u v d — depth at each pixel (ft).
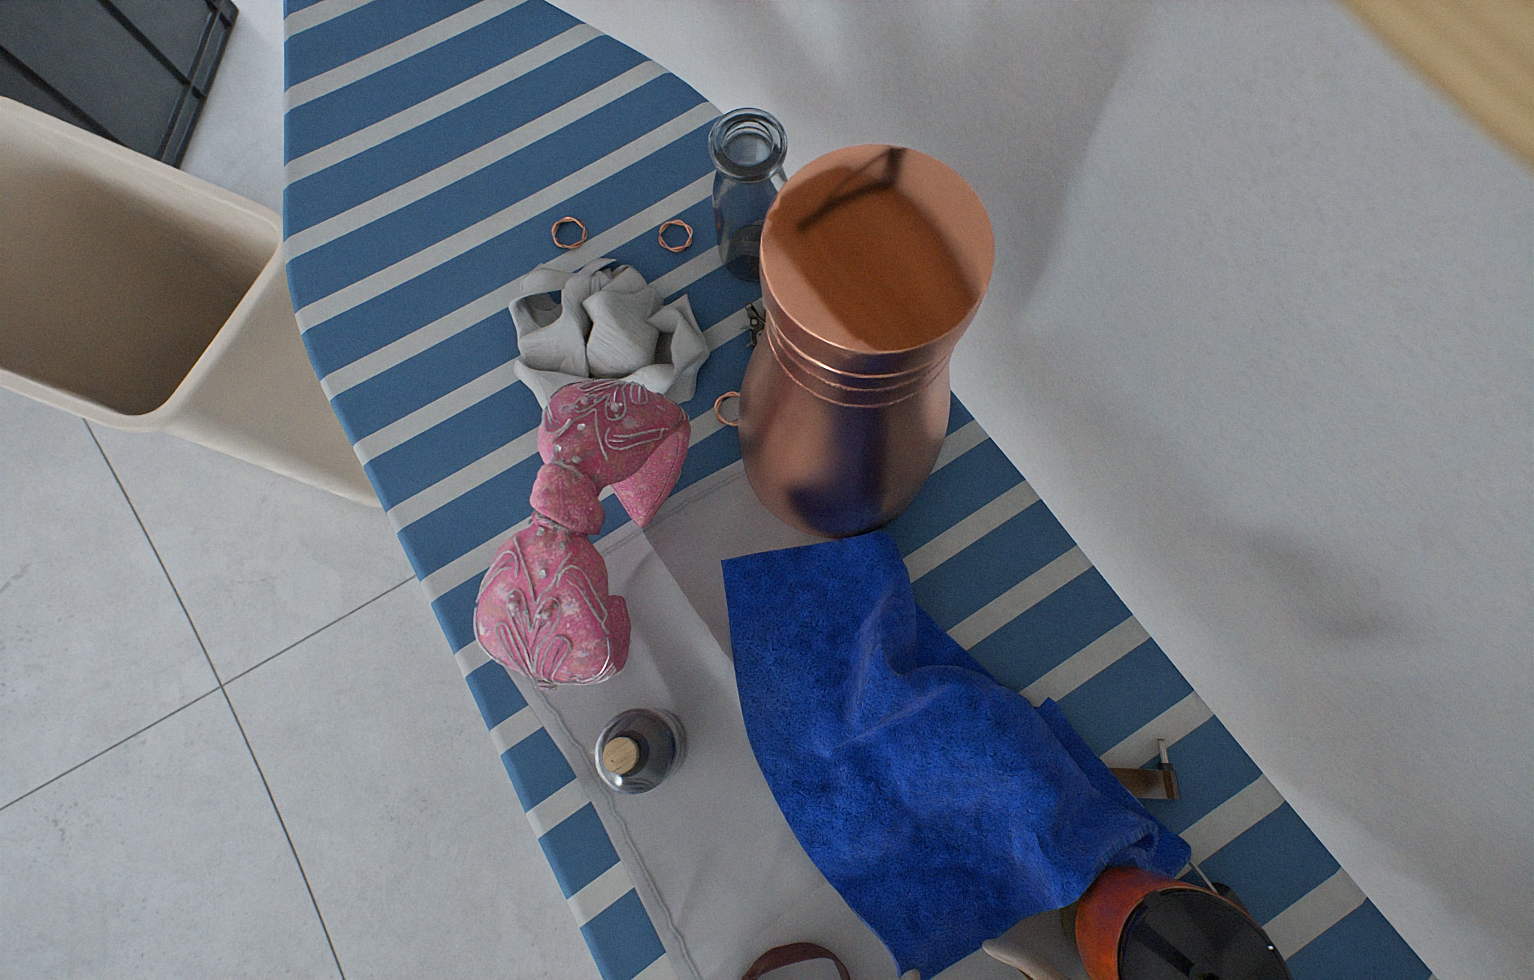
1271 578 1.553
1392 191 0.983
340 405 1.690
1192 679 2.055
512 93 1.897
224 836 4.167
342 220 1.806
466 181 1.835
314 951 4.027
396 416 1.683
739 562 1.576
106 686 4.367
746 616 1.536
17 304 3.711
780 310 0.938
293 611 4.458
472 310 1.749
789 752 1.465
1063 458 1.977
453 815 4.170
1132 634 1.553
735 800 1.470
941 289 0.926
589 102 1.892
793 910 1.424
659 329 1.685
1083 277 1.526
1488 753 1.370
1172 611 1.942
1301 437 1.292
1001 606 1.568
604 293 1.633
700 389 1.697
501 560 1.104
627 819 1.465
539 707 1.518
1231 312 1.269
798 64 2.100
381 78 1.904
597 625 1.124
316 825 4.170
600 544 1.603
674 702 1.518
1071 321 1.634
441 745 4.261
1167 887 1.151
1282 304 1.184
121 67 4.819
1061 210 1.480
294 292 1.762
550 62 1.920
